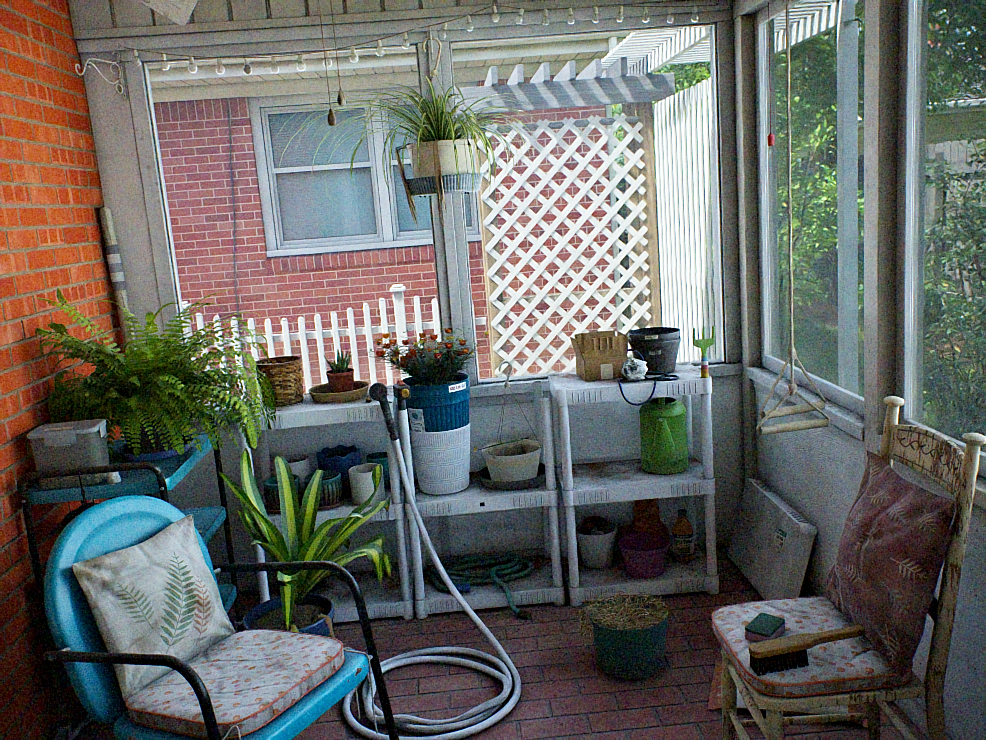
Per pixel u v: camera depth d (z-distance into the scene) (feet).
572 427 12.832
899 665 6.620
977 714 7.649
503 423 12.761
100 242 11.720
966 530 6.454
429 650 10.714
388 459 11.359
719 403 12.899
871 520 7.048
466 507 11.468
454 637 11.134
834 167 9.947
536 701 9.588
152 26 11.470
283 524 10.106
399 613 11.691
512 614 11.630
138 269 12.099
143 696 7.483
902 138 8.204
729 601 11.532
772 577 11.245
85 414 10.281
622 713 9.248
